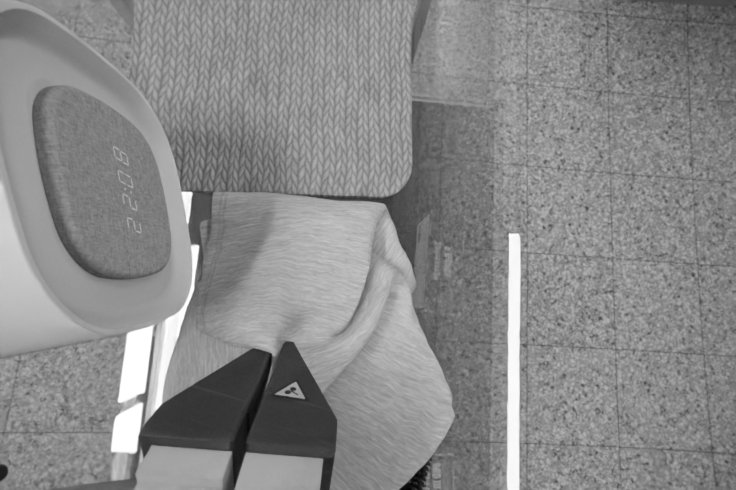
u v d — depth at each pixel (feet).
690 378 3.961
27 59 0.390
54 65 0.430
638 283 4.046
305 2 0.738
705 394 3.952
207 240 0.674
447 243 3.930
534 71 4.262
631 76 4.353
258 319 0.516
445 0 4.283
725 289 4.117
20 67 0.378
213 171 0.682
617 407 3.861
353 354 0.570
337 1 0.744
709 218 4.208
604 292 4.003
